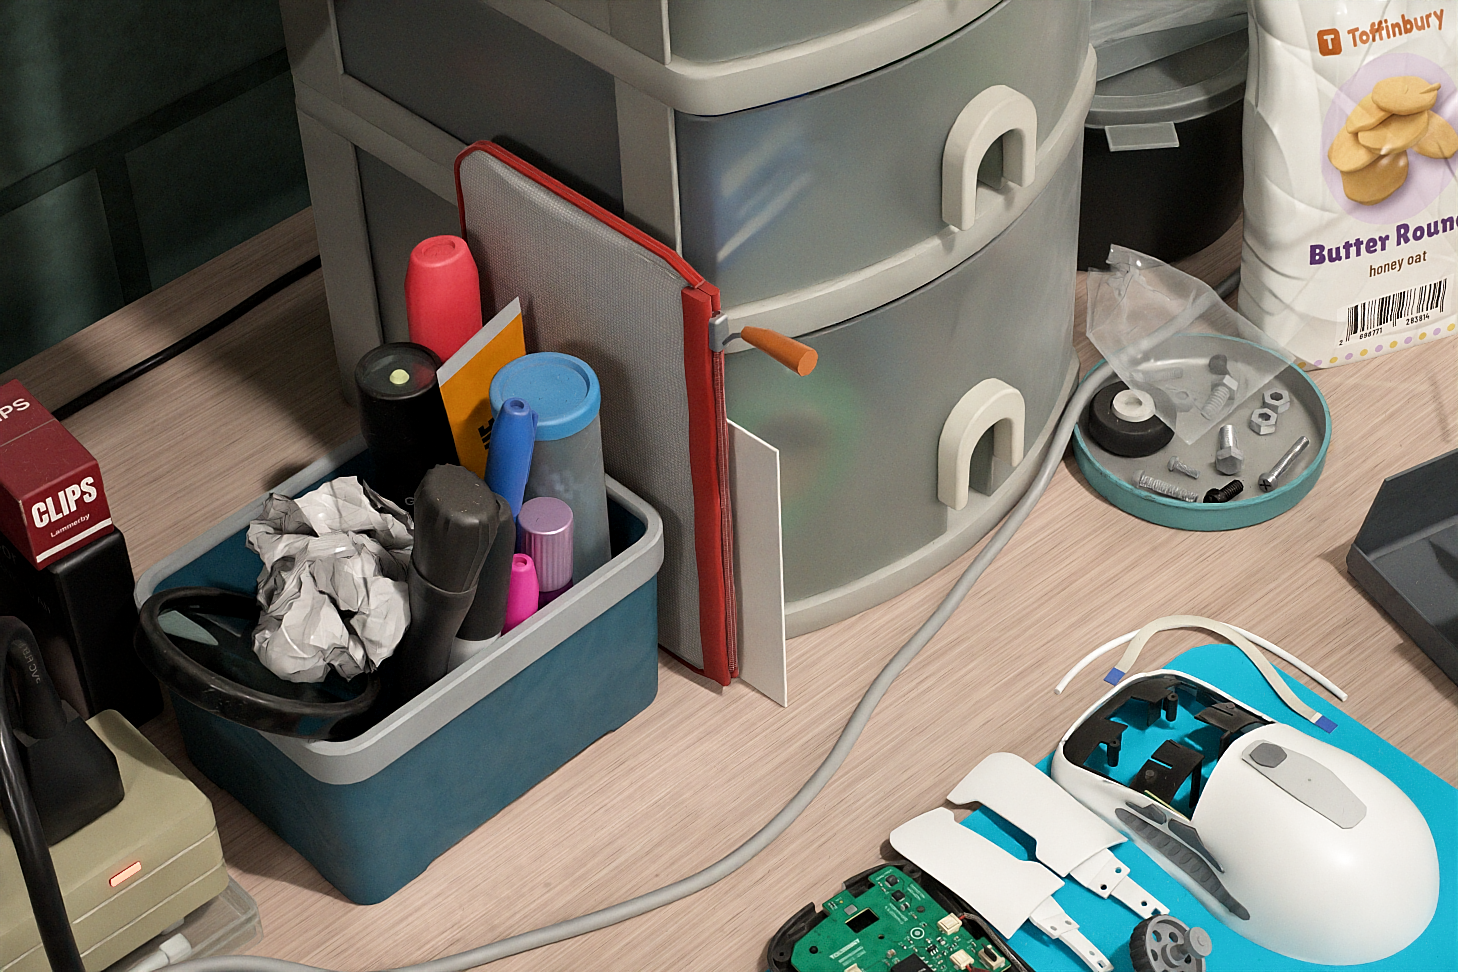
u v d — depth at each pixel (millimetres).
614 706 989
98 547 951
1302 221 1071
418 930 944
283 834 964
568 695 966
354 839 927
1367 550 1037
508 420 896
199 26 1141
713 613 983
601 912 940
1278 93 1055
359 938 943
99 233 1160
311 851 952
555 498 932
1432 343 1119
